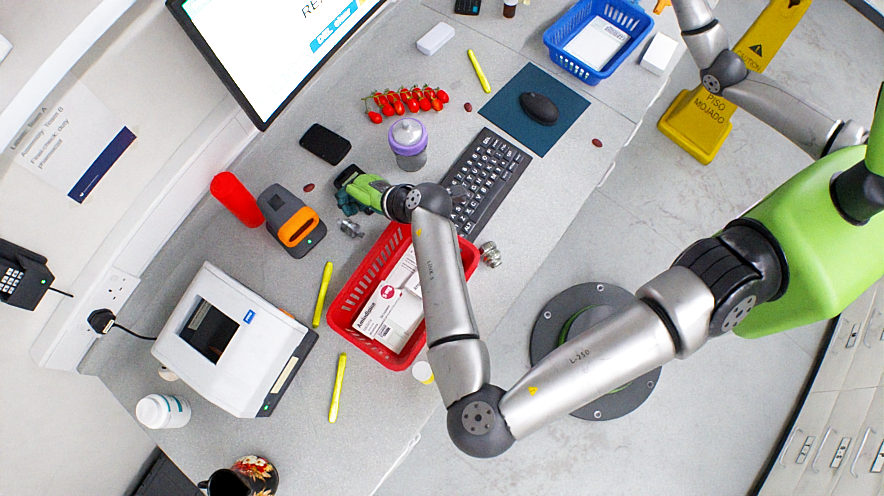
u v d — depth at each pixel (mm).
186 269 943
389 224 859
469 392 558
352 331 894
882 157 334
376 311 875
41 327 708
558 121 972
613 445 1678
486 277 904
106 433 1069
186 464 849
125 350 910
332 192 963
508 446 551
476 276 905
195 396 880
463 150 969
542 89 993
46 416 828
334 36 716
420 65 1027
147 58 601
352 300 870
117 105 608
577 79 1000
